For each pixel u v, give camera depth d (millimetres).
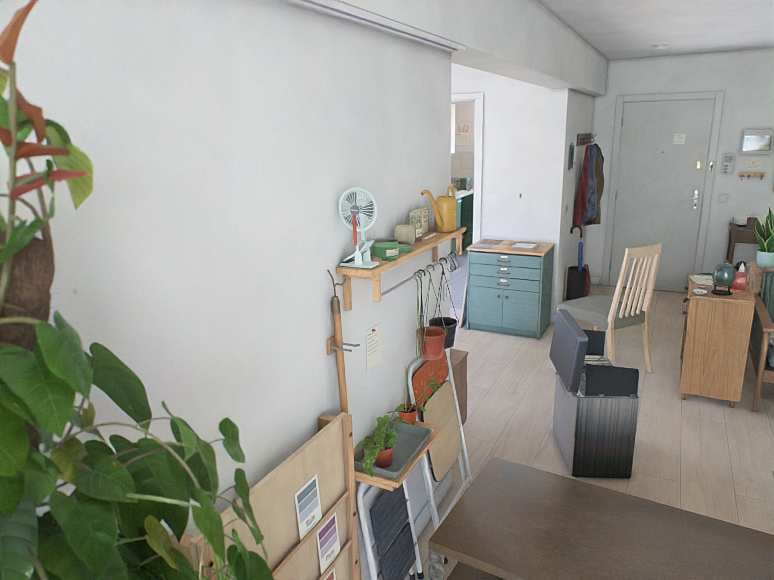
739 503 2781
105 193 1015
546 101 4919
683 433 3423
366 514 2111
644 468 3083
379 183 1943
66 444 595
